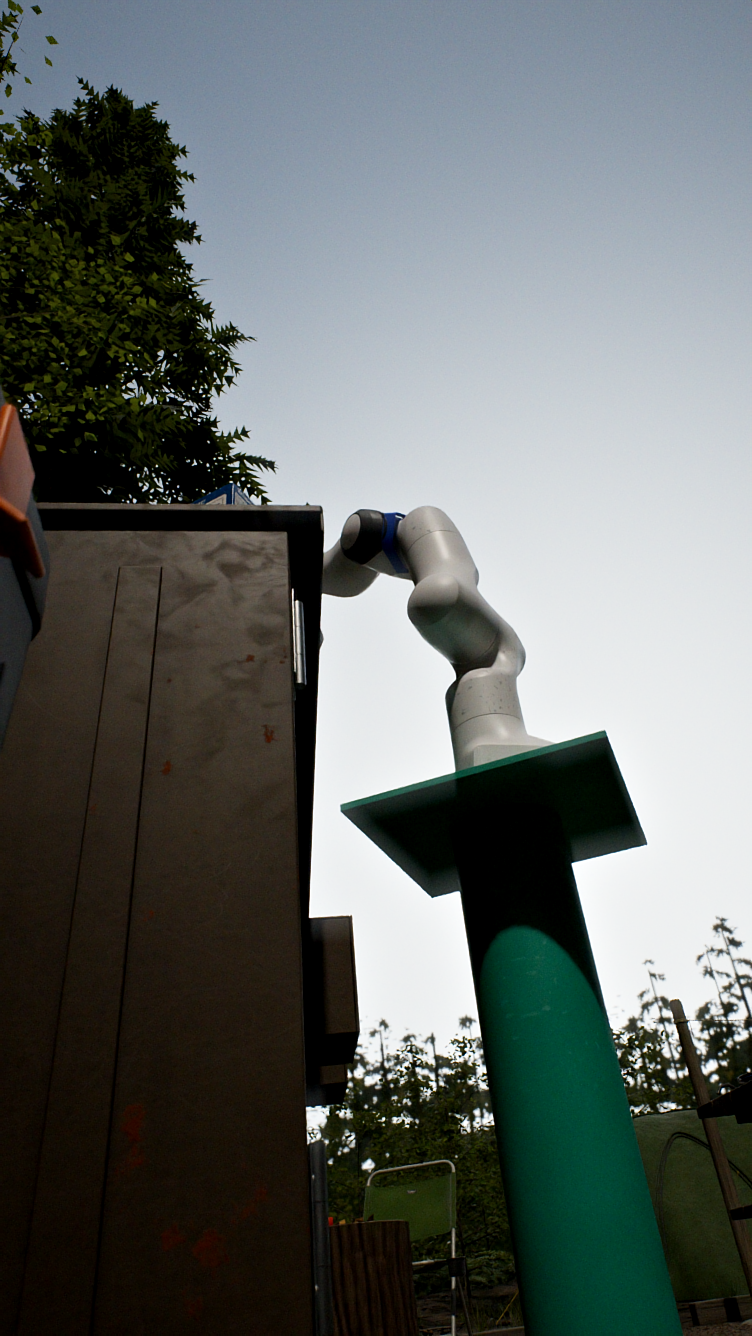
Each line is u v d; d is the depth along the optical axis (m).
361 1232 2.257
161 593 0.786
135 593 0.776
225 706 0.718
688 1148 7.133
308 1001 0.919
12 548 0.294
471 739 1.176
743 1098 2.864
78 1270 0.474
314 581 0.937
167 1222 0.496
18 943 0.583
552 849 1.059
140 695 0.710
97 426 11.183
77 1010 0.556
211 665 0.742
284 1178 0.516
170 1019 0.564
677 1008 5.299
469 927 1.042
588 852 1.233
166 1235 0.492
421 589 1.265
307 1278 0.487
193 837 0.643
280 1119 0.535
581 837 1.188
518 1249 0.846
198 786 0.670
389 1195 4.697
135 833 0.635
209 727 0.704
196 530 0.840
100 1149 0.510
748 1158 6.881
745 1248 4.554
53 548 0.805
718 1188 6.635
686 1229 6.323
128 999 0.568
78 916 0.593
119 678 0.718
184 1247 0.490
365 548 1.518
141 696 0.709
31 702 0.700
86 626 0.753
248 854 0.640
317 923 0.972
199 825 0.650
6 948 0.580
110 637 0.743
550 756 0.995
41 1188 0.496
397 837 1.126
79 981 0.567
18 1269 0.476
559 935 0.986
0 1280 0.472
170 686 0.724
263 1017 0.571
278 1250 0.494
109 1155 0.513
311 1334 0.473
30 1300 0.464
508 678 1.246
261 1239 0.496
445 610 1.240
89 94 16.705
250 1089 0.543
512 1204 0.867
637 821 1.165
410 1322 2.217
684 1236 6.274
